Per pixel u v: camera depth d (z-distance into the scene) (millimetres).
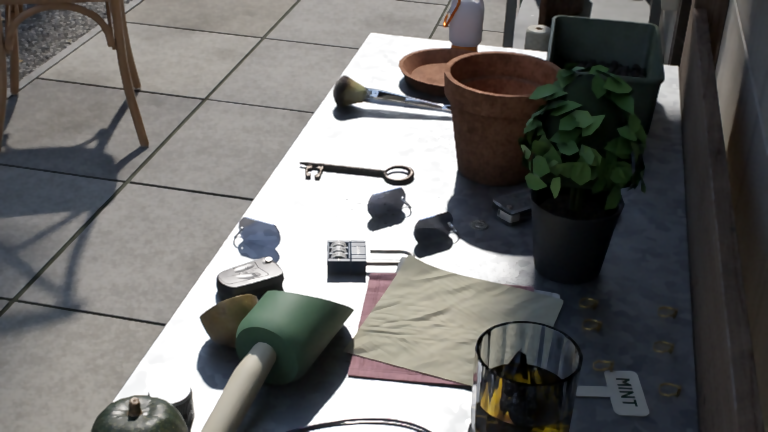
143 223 2738
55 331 2319
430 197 1202
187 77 3602
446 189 1220
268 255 1082
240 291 1003
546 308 1009
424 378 911
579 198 1034
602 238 1024
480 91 1157
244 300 919
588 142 975
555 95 983
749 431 704
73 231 2693
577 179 974
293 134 3235
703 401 872
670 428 869
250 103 3431
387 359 930
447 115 1402
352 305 1008
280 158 3090
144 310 2400
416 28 4112
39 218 2744
